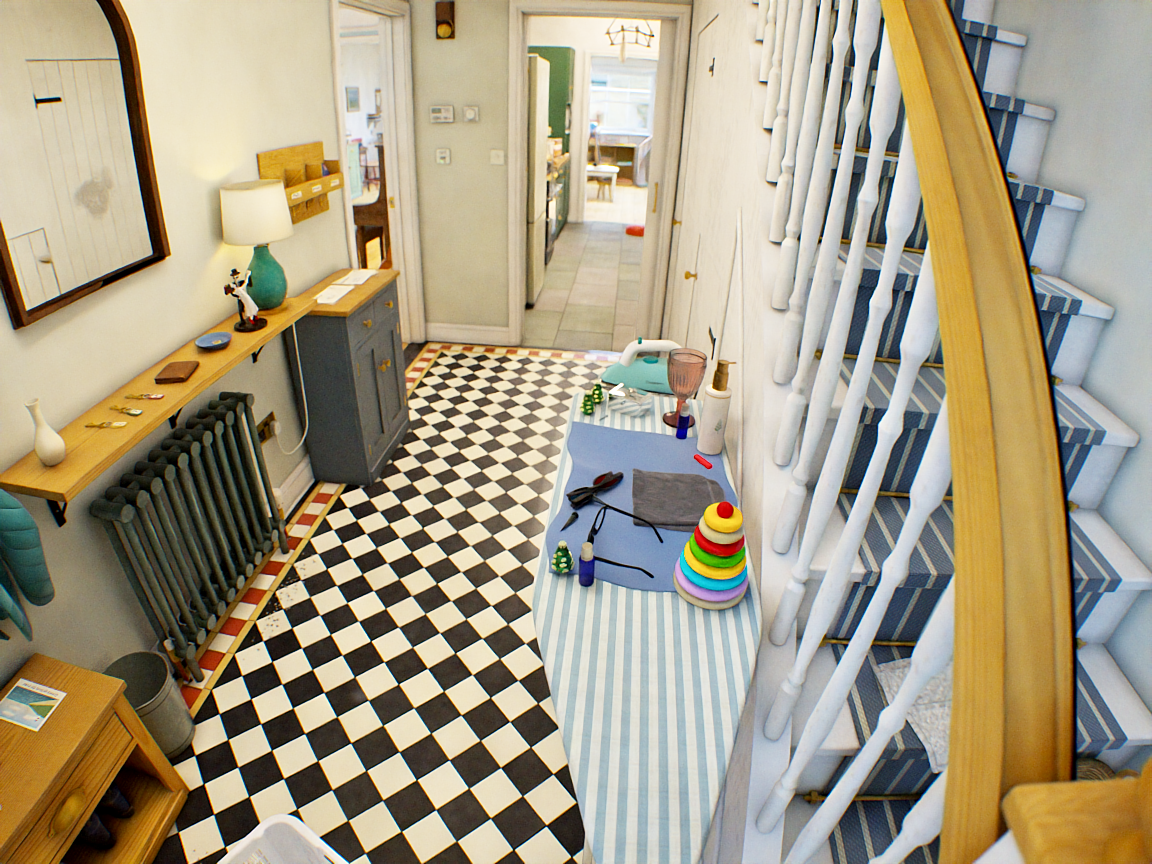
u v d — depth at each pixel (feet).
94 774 3.426
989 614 1.232
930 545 3.521
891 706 1.766
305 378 7.801
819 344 4.296
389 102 10.762
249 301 5.892
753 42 4.476
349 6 8.377
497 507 8.301
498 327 13.181
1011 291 1.458
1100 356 3.941
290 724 5.224
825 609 2.483
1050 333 3.988
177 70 4.878
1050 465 1.304
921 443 3.770
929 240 1.649
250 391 6.946
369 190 32.555
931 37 1.765
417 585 6.942
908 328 1.881
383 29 10.116
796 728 3.195
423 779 4.871
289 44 6.671
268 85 6.418
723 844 3.397
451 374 11.948
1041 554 1.251
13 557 3.391
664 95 10.661
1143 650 3.227
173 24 4.670
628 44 21.856
